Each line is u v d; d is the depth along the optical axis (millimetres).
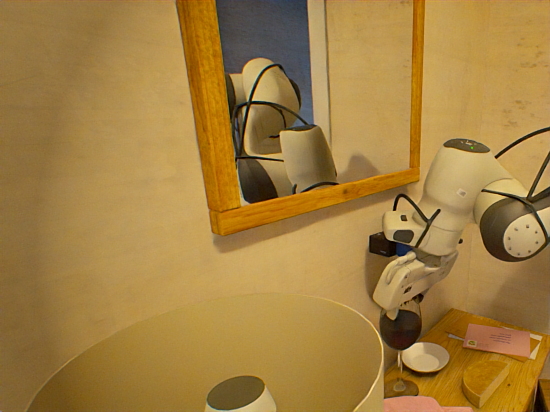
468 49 972
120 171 368
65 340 354
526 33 1021
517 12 1016
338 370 465
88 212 352
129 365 375
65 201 336
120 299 388
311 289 632
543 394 1007
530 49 1027
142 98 373
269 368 477
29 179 313
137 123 373
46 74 311
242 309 443
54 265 337
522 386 851
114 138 359
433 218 611
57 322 347
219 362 449
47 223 328
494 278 1259
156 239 407
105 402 355
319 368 476
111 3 339
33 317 331
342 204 660
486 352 961
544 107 1052
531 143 1092
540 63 1026
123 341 367
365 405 299
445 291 1139
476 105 1083
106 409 357
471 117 1068
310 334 462
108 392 358
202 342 431
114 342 359
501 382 856
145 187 389
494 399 808
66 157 331
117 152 363
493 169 619
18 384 331
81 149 339
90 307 367
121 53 352
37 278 329
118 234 376
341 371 463
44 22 304
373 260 775
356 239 713
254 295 443
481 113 1125
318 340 463
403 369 883
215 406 324
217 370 451
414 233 630
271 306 451
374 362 402
